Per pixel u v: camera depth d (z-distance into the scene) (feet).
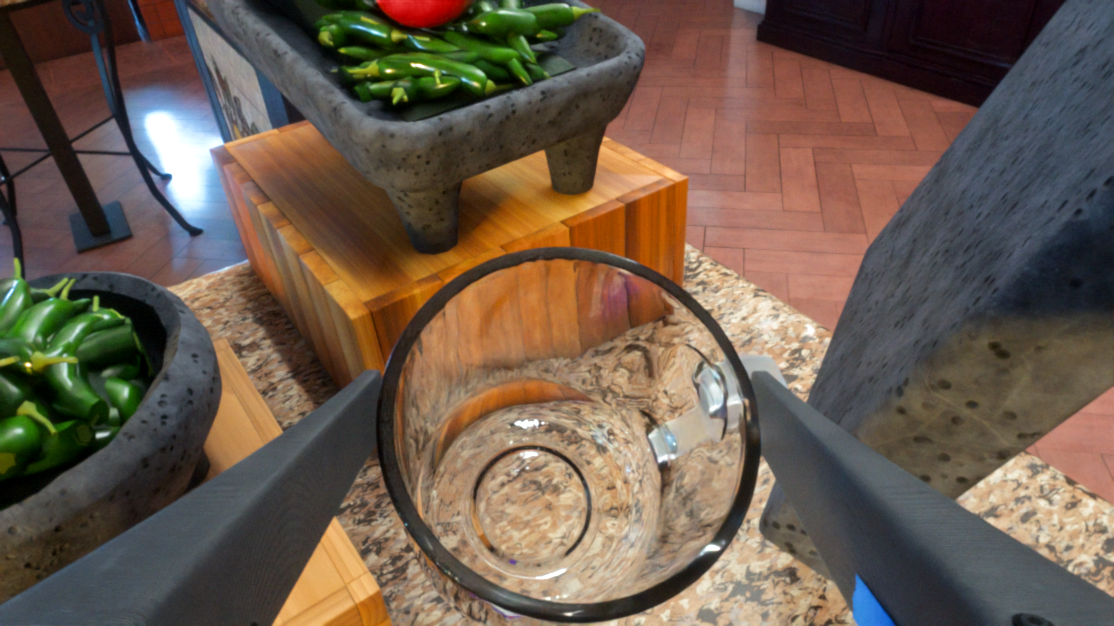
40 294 1.126
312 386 1.852
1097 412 5.612
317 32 1.614
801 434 0.432
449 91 1.449
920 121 9.870
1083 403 0.611
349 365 1.600
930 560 0.283
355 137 1.309
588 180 1.719
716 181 8.913
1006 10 9.381
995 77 9.800
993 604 0.250
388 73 1.449
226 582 0.301
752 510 1.470
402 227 1.664
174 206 9.321
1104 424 5.514
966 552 0.283
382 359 1.486
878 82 11.033
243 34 1.604
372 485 1.585
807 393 1.719
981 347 0.624
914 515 0.314
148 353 1.250
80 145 11.112
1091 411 5.624
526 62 1.564
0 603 0.894
